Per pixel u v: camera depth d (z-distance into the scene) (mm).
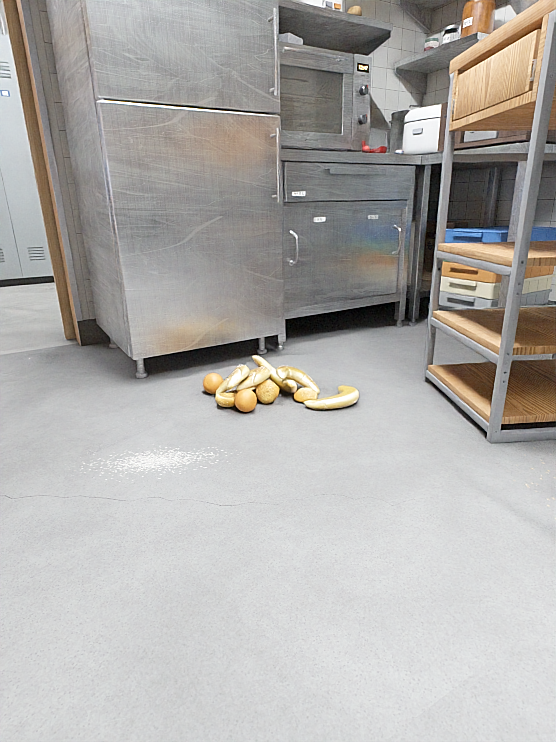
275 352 2005
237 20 1470
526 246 1050
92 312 2135
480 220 2584
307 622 710
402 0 2475
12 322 2628
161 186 1493
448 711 583
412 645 670
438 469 1107
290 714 583
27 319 2693
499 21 2291
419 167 2274
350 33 2124
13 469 1144
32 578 805
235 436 1284
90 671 642
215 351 2035
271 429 1320
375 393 1554
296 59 1785
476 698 598
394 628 697
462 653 657
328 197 1917
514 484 1043
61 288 2162
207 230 1612
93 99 1378
